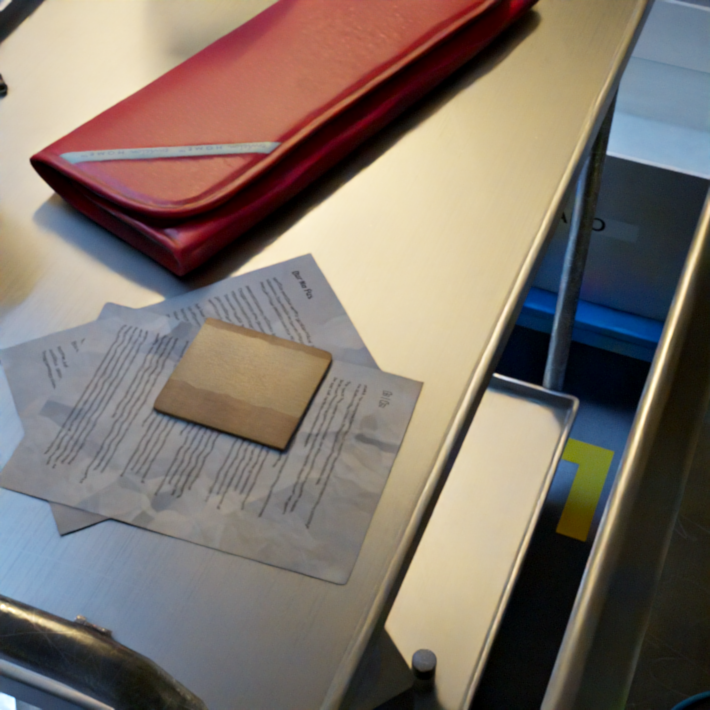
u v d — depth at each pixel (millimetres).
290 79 884
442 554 1396
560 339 1466
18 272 803
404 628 1334
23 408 727
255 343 755
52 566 656
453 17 940
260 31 932
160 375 743
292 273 801
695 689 591
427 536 1412
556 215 819
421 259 810
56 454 703
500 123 904
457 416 699
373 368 746
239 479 691
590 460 1714
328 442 708
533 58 957
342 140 861
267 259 810
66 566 656
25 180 864
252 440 707
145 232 793
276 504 681
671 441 670
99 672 488
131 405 727
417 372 745
